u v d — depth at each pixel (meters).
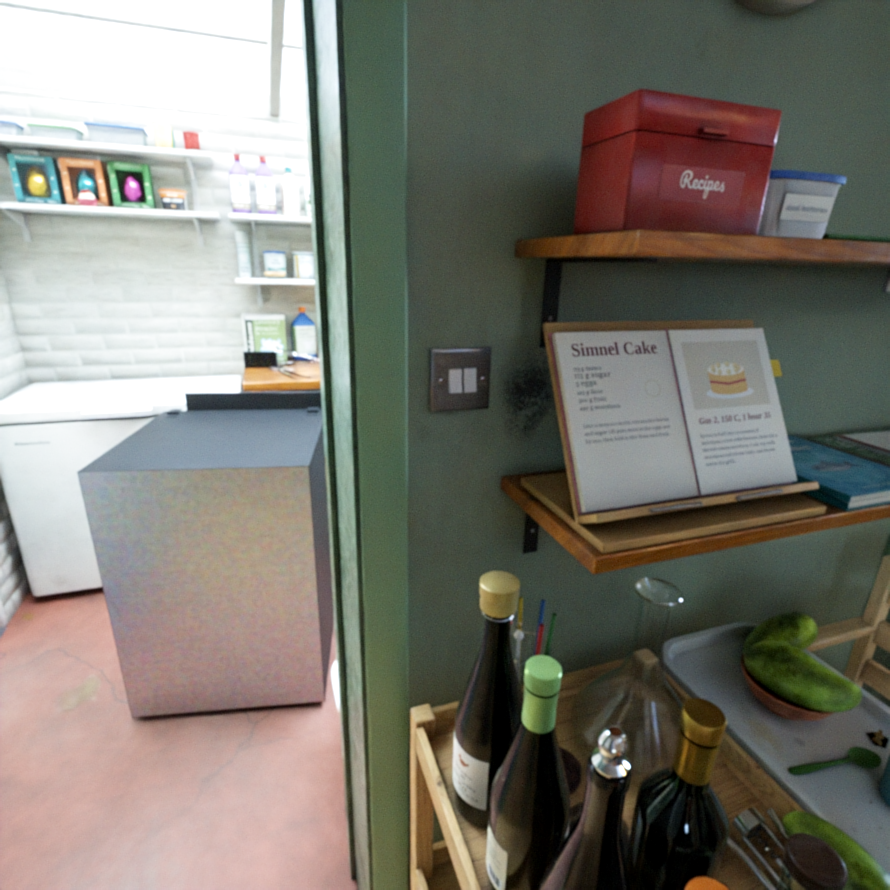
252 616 1.587
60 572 2.196
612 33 0.635
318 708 1.725
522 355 0.731
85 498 1.404
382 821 0.914
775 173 0.639
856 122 0.792
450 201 0.634
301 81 2.436
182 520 1.459
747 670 0.801
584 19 0.619
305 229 2.646
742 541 0.633
